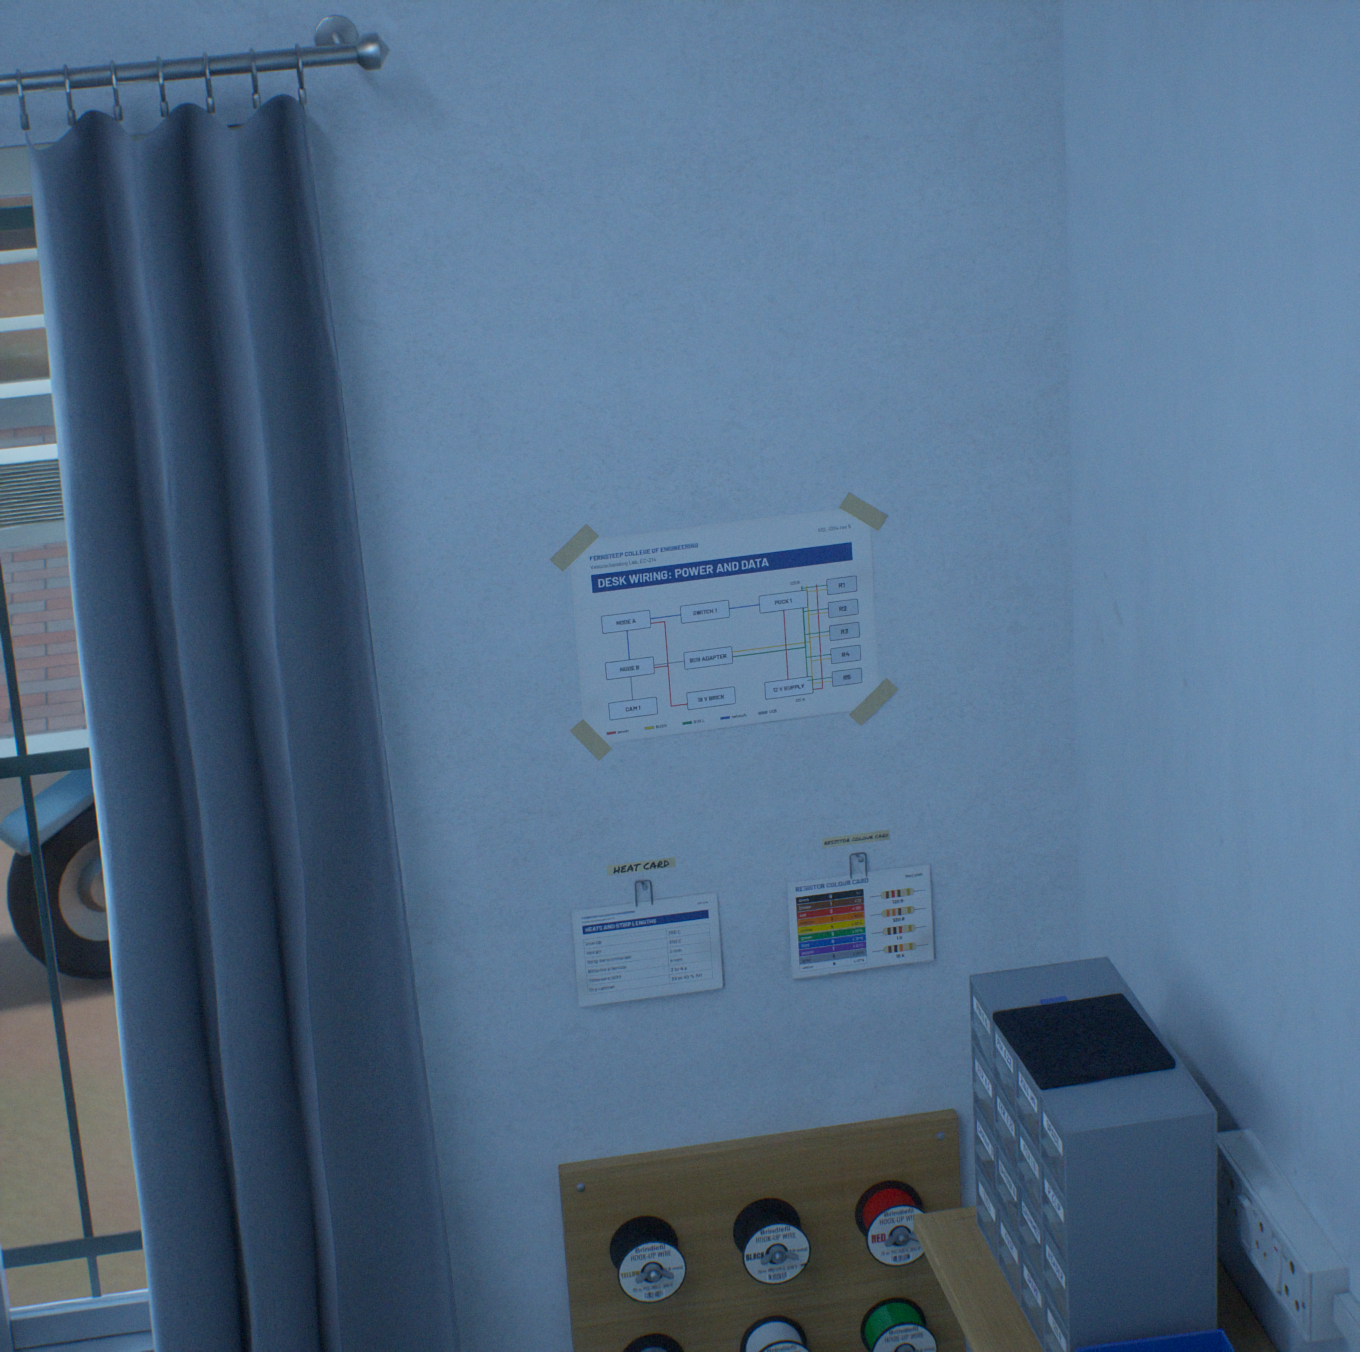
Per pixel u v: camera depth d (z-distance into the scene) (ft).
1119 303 10.000
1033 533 10.803
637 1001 11.122
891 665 10.872
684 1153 11.293
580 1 9.952
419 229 10.100
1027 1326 9.807
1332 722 8.577
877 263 10.397
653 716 10.778
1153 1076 9.395
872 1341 11.536
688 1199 11.347
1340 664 8.467
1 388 10.153
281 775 10.416
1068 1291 9.301
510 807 10.800
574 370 10.338
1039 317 10.554
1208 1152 9.227
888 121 10.248
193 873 10.653
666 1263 11.206
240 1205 10.551
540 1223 11.343
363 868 10.608
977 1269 10.118
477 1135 11.185
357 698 10.444
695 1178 11.324
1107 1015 9.701
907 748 10.984
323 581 10.236
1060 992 9.915
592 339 10.315
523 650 10.623
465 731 10.682
